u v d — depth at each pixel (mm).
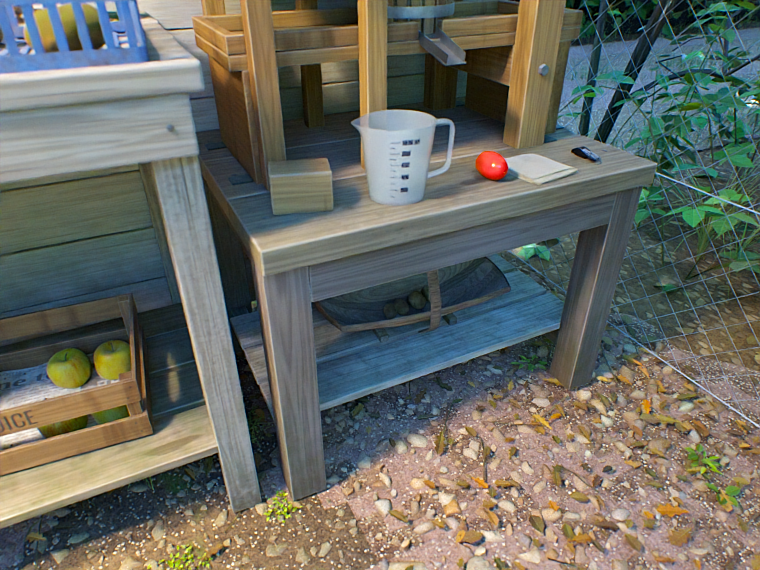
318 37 934
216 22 1096
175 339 1271
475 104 1427
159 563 1029
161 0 1145
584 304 1280
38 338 1276
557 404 1380
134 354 1007
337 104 1425
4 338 1122
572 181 1022
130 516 1112
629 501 1140
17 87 594
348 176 1050
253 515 1114
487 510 1124
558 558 1037
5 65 599
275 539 1064
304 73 1251
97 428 968
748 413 1353
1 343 1338
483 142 1218
